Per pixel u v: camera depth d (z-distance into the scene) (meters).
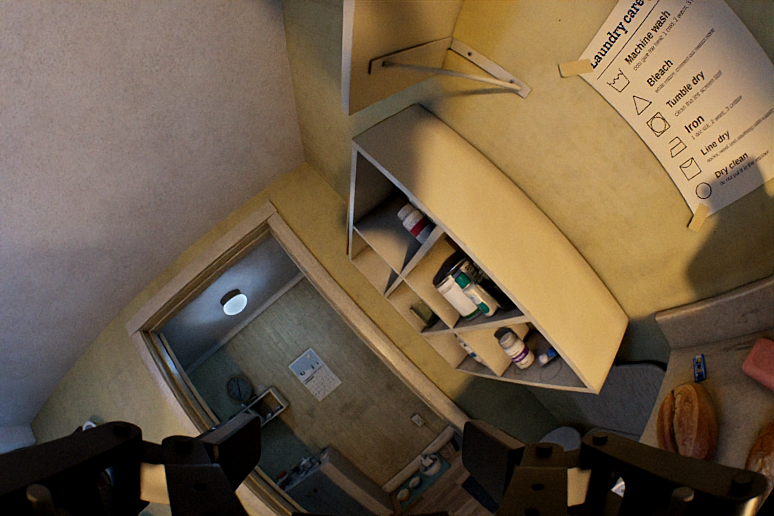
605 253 0.352
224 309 1.594
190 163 0.745
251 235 1.095
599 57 0.192
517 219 0.405
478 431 0.077
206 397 1.897
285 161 1.144
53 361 0.557
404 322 1.019
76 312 0.617
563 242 0.400
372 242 0.719
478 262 0.377
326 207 1.172
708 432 0.089
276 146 1.024
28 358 0.409
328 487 1.475
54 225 0.405
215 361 2.045
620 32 0.151
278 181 1.199
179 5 0.347
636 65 0.161
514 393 0.935
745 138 0.080
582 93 0.243
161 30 0.363
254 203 1.143
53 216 0.390
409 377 0.927
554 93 0.276
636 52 0.151
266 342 2.186
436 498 1.339
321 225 1.137
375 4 0.202
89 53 0.256
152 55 0.394
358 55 0.252
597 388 0.304
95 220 0.540
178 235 0.923
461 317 0.665
